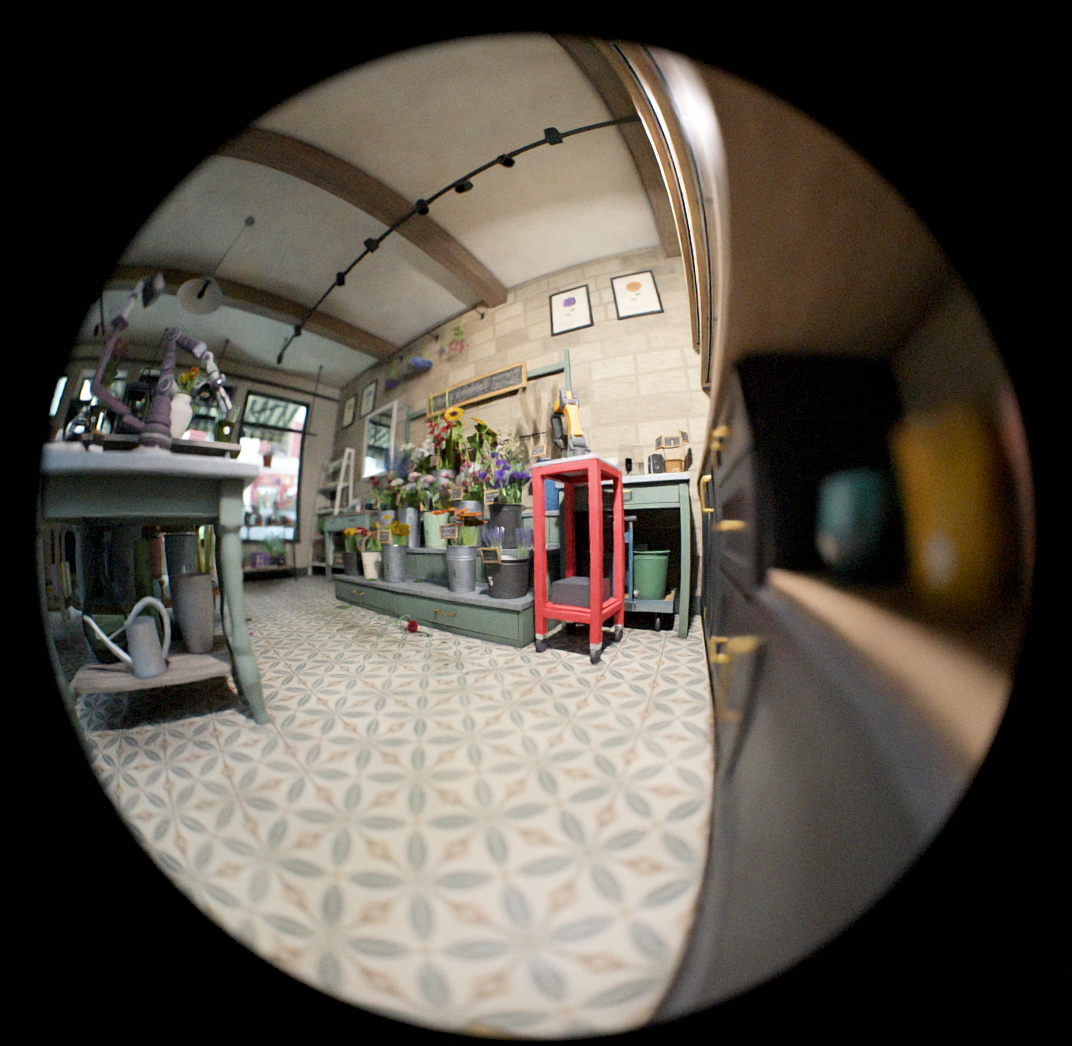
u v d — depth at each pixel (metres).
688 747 0.574
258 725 0.511
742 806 0.210
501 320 2.431
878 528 0.174
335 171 0.582
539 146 0.801
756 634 0.327
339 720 0.664
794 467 0.328
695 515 1.741
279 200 0.621
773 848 0.097
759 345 0.318
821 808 0.073
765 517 0.372
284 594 2.267
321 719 0.645
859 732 0.068
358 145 0.485
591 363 2.038
